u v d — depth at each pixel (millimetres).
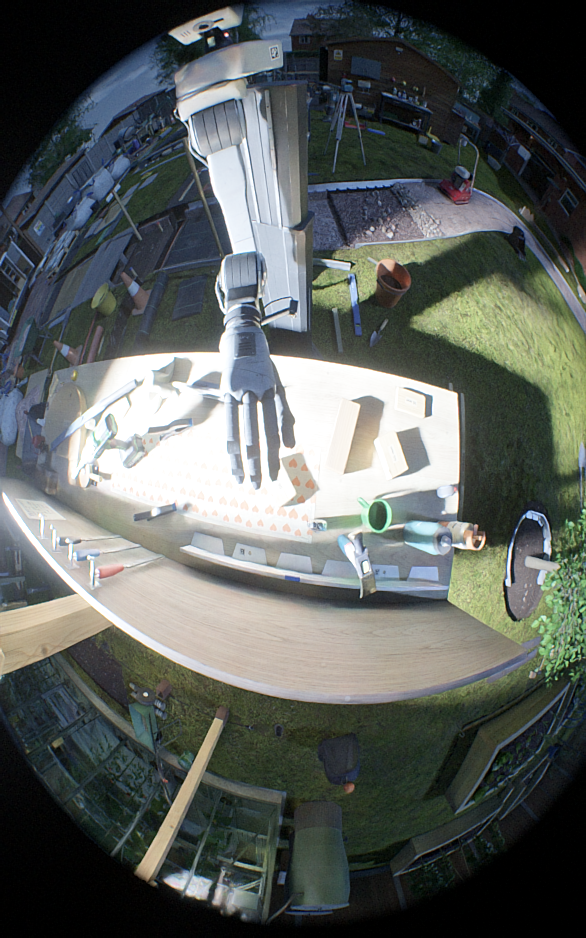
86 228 2420
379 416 803
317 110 2745
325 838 762
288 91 198
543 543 1582
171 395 805
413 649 423
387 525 667
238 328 329
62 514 632
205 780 1162
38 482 717
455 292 1848
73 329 1938
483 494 1599
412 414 795
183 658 304
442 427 796
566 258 2356
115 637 1464
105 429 556
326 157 2217
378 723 1379
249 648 390
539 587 1520
